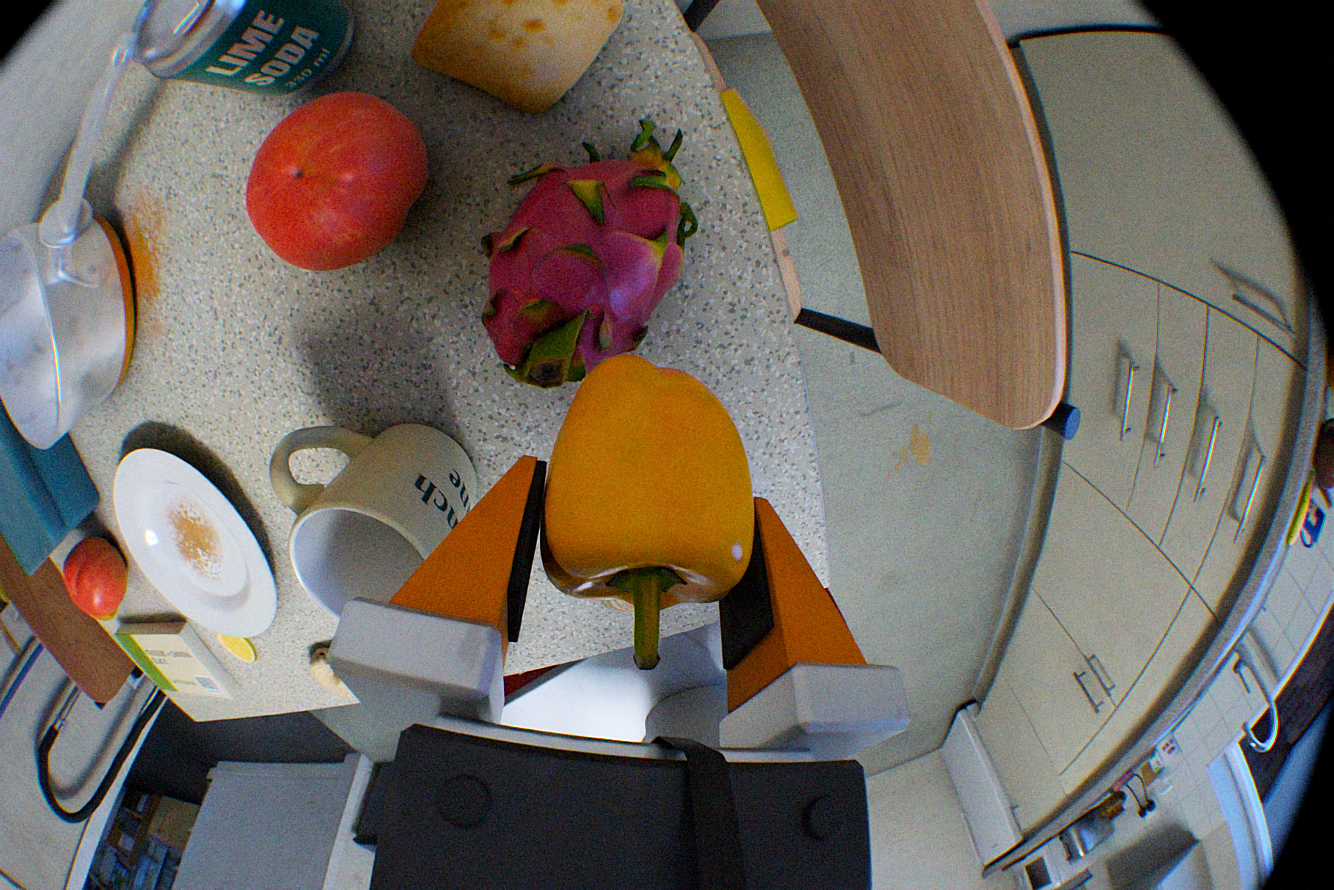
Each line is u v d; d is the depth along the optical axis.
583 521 0.073
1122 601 0.674
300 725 1.895
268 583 0.307
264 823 1.872
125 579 0.316
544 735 0.063
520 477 0.088
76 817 0.536
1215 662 0.287
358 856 1.672
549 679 0.494
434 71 0.137
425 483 0.214
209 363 0.224
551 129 0.167
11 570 0.313
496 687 0.067
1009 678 1.344
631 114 0.162
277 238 0.132
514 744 0.051
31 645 0.628
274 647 0.383
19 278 0.107
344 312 0.216
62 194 0.070
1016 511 1.156
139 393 0.228
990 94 0.094
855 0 0.112
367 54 0.131
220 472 0.271
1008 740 1.350
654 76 0.149
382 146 0.123
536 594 0.332
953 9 0.068
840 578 1.305
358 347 0.228
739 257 0.203
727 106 0.339
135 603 0.363
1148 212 0.255
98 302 0.147
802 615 0.077
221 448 0.260
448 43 0.115
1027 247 0.138
